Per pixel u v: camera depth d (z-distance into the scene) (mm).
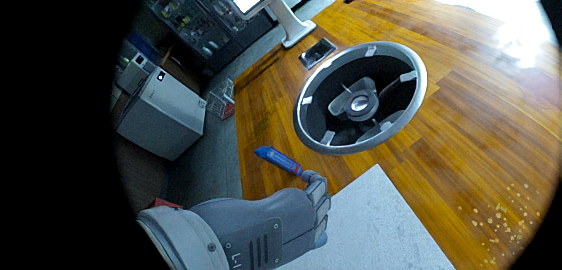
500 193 268
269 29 3461
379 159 391
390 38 588
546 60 333
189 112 2360
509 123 314
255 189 496
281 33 3059
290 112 608
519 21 1227
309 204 145
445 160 334
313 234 148
